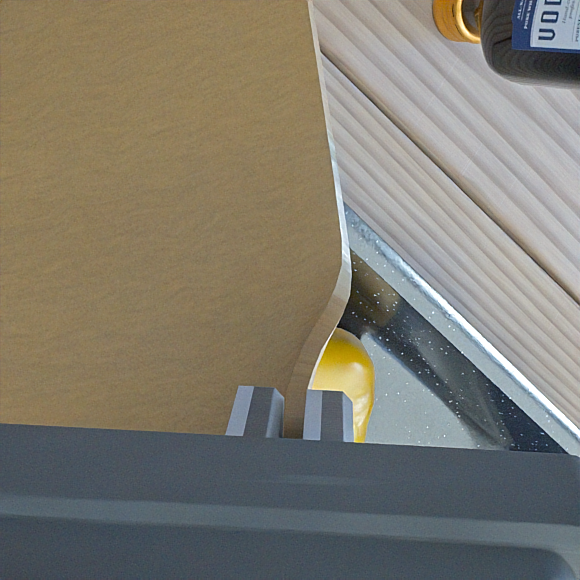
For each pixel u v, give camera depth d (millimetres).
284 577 163
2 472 181
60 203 341
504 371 612
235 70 334
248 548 169
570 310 692
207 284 317
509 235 668
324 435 229
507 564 168
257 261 313
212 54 338
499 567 167
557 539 172
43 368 325
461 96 624
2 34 368
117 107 344
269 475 183
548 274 690
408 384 637
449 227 636
